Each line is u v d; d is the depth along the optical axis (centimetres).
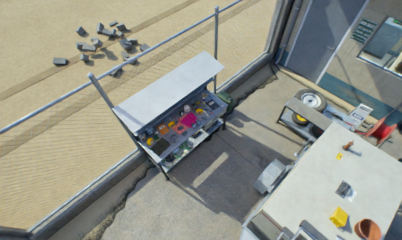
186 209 352.8
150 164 397.0
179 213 349.2
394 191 230.5
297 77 526.4
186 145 385.9
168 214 348.3
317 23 423.8
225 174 386.7
